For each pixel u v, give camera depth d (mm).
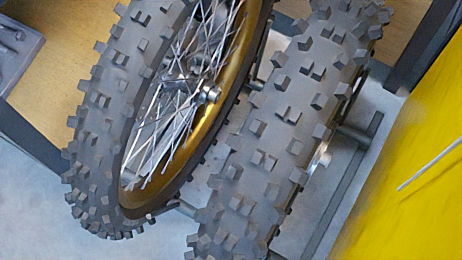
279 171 722
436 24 1083
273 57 745
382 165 1163
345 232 1188
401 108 1402
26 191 1363
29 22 1281
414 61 1248
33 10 1293
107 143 750
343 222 1325
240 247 779
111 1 1296
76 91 1216
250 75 1378
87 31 1269
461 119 602
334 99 735
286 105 704
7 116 833
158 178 1170
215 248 799
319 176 1366
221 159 1385
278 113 704
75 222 1334
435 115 800
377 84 1449
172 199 1271
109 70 718
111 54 703
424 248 477
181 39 1034
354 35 768
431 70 1151
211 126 1320
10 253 1309
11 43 1259
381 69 1464
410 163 806
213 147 1396
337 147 1391
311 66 722
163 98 1108
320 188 1355
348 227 1182
